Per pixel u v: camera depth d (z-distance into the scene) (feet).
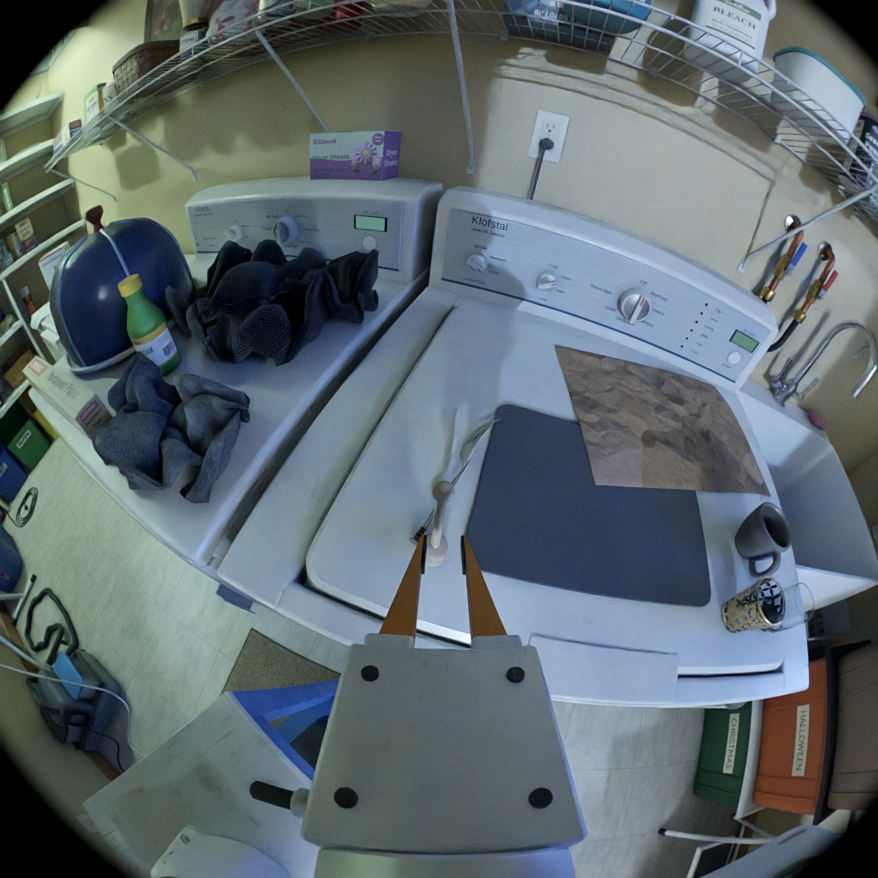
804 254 1.404
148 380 0.935
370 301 1.468
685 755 2.135
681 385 1.559
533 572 0.816
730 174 1.322
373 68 1.402
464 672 0.292
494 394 1.271
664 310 1.553
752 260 1.678
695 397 1.509
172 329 1.390
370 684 0.267
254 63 1.284
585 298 1.672
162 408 0.922
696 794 1.663
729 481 1.139
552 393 1.327
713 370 1.684
